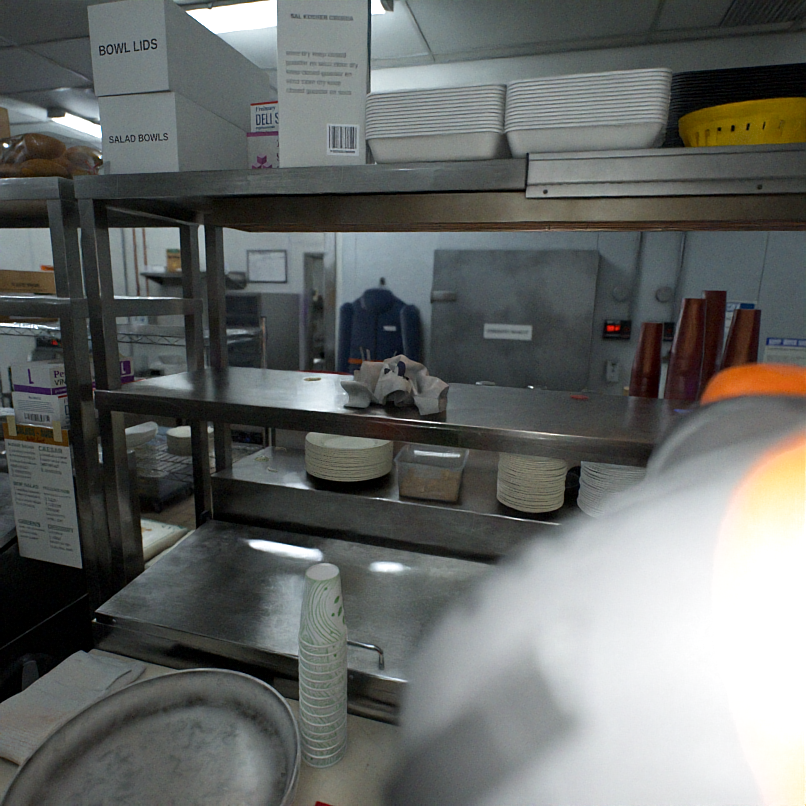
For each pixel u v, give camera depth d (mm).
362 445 1502
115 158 1121
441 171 877
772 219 891
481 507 1315
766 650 93
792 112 751
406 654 993
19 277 2005
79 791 779
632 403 1200
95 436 1239
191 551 1318
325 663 822
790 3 2473
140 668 1056
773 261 2957
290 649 1005
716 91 933
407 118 857
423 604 1128
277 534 1394
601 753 107
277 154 1211
